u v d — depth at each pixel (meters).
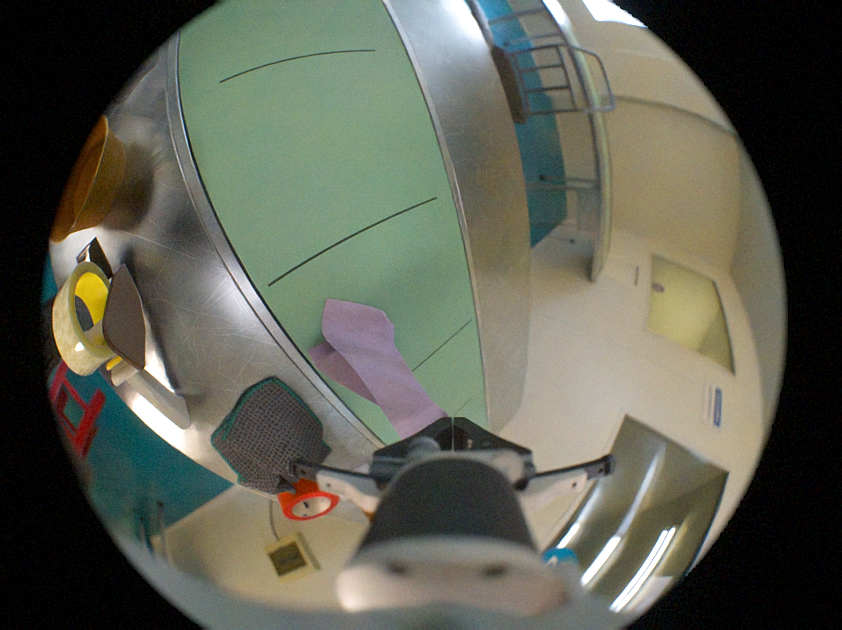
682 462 0.603
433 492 0.053
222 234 0.162
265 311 0.218
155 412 0.140
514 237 0.469
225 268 0.176
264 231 0.190
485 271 0.438
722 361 0.771
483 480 0.059
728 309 0.598
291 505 0.265
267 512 0.818
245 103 0.114
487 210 0.383
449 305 0.403
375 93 0.189
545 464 0.765
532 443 0.864
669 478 0.717
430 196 0.299
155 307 0.130
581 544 1.776
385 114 0.211
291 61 0.111
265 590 0.383
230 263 0.177
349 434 0.359
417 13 0.126
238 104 0.109
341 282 0.267
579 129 1.687
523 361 0.774
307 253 0.229
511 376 0.744
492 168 0.355
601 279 1.532
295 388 0.271
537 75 1.331
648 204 1.548
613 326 1.159
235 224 0.168
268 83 0.115
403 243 0.301
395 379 0.206
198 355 0.177
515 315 0.593
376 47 0.149
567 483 0.072
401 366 0.268
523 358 0.762
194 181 0.120
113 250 0.073
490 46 0.302
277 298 0.223
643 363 0.877
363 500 0.079
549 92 1.489
